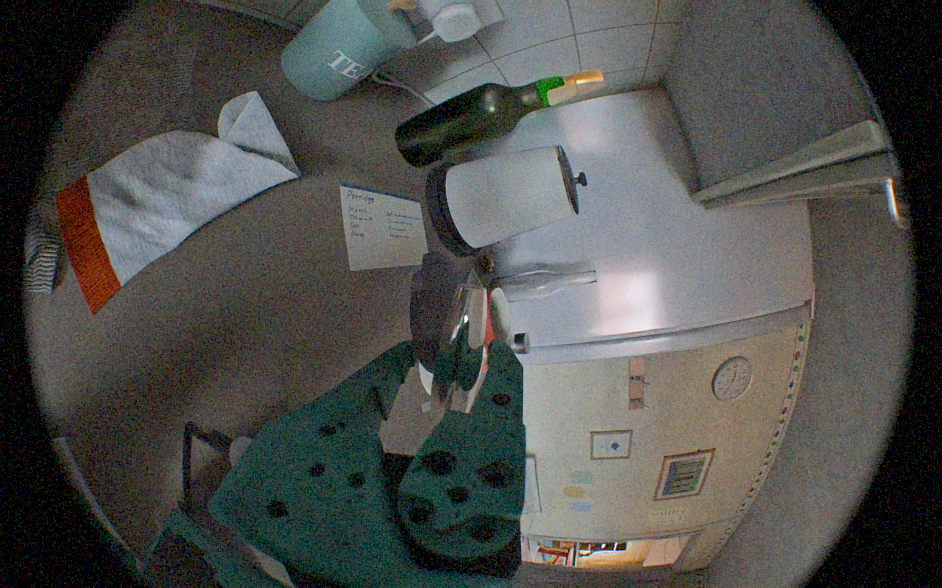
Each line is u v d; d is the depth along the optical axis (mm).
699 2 119
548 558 3651
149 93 55
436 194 396
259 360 163
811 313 301
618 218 522
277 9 133
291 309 196
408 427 298
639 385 1101
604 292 566
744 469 823
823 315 495
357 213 277
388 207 326
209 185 127
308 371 201
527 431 1432
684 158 425
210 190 127
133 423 58
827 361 431
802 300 316
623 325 558
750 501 762
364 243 283
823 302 497
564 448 1348
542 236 604
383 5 153
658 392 1075
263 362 165
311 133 222
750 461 805
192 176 115
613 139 488
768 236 355
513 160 369
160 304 97
